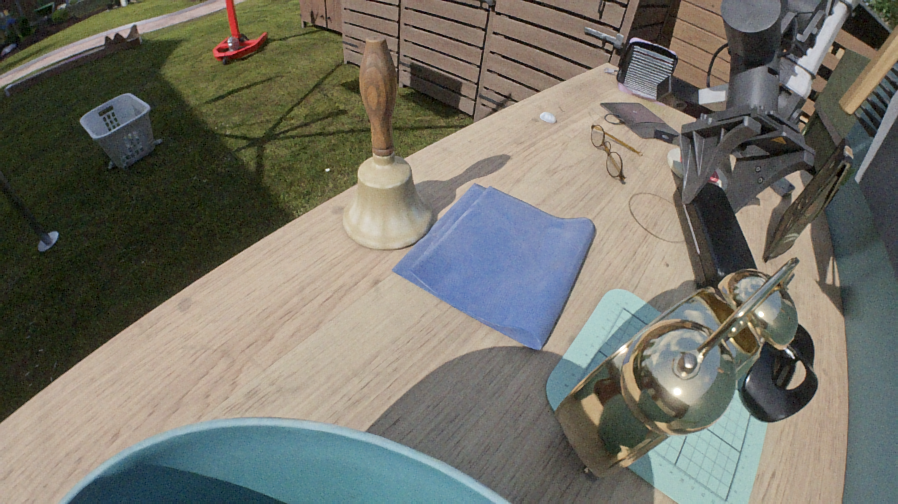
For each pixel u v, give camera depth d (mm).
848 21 1551
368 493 128
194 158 1719
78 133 1891
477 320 257
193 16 4458
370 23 2260
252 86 2379
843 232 354
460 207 333
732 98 291
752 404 204
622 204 369
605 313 266
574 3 1351
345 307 254
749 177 321
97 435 157
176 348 212
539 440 200
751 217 387
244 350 221
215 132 1901
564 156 421
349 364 225
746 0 222
